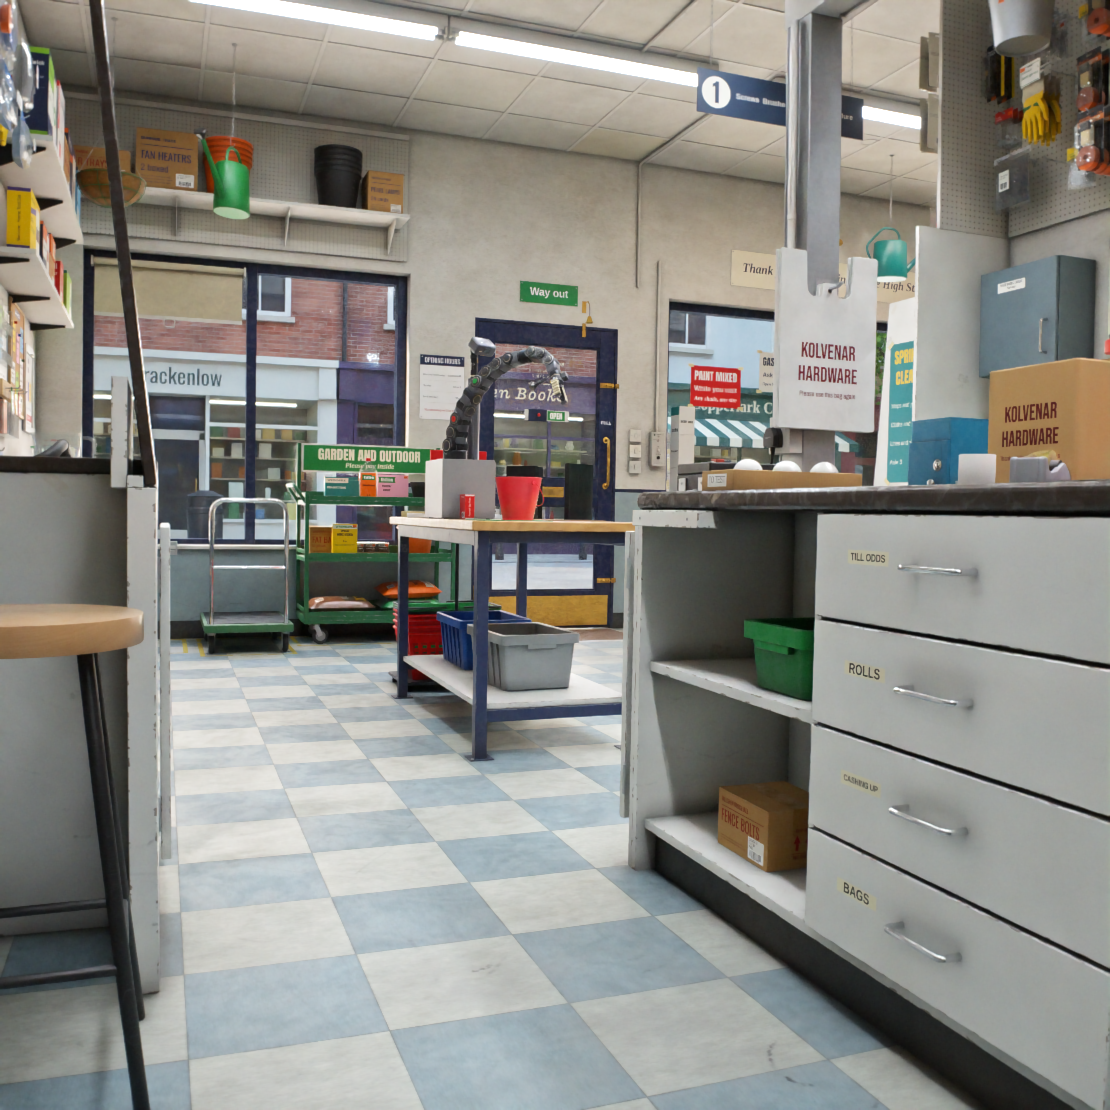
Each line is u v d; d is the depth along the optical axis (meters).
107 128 1.646
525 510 3.515
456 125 6.679
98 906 1.576
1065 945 1.238
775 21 5.159
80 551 1.945
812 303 2.360
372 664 5.486
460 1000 1.725
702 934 2.017
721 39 5.376
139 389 1.682
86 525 1.946
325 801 2.897
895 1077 1.496
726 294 7.616
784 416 2.347
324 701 4.406
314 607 6.279
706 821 2.361
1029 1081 1.344
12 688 1.913
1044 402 1.965
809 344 2.362
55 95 4.423
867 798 1.599
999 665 1.345
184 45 5.520
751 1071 1.512
